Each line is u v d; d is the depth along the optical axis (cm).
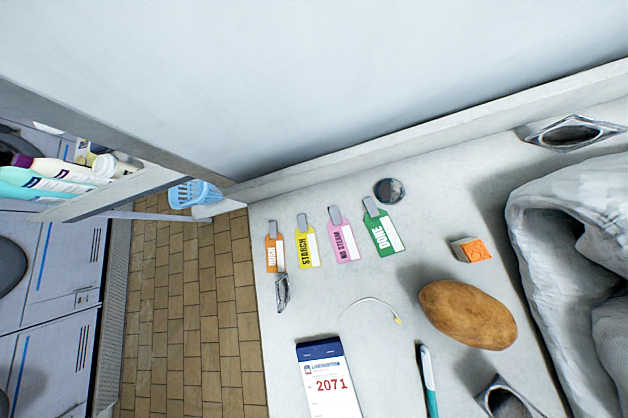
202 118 16.1
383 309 24.2
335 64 13.5
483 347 16.9
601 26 15.1
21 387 101.5
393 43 12.8
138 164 58.8
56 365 114.5
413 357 22.2
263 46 11.3
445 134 20.9
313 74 14.0
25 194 51.7
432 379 20.4
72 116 13.2
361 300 25.1
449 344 21.4
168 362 129.6
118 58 10.3
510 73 18.7
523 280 19.7
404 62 14.6
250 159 25.6
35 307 112.1
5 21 8.1
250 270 123.6
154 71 11.4
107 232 155.6
